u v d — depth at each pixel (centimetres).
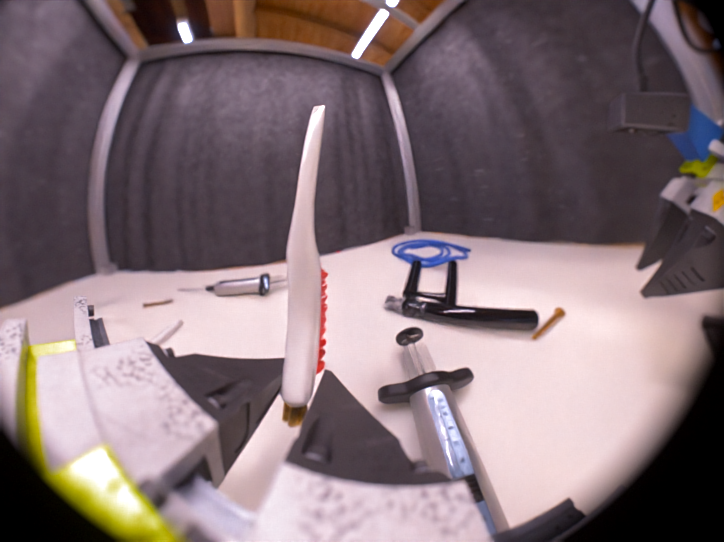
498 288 14.5
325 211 51.5
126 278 16.8
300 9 75.0
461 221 45.5
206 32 63.5
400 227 64.6
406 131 63.8
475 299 14.7
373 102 63.8
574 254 9.6
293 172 47.7
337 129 55.1
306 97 51.9
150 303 12.6
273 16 71.4
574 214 12.4
